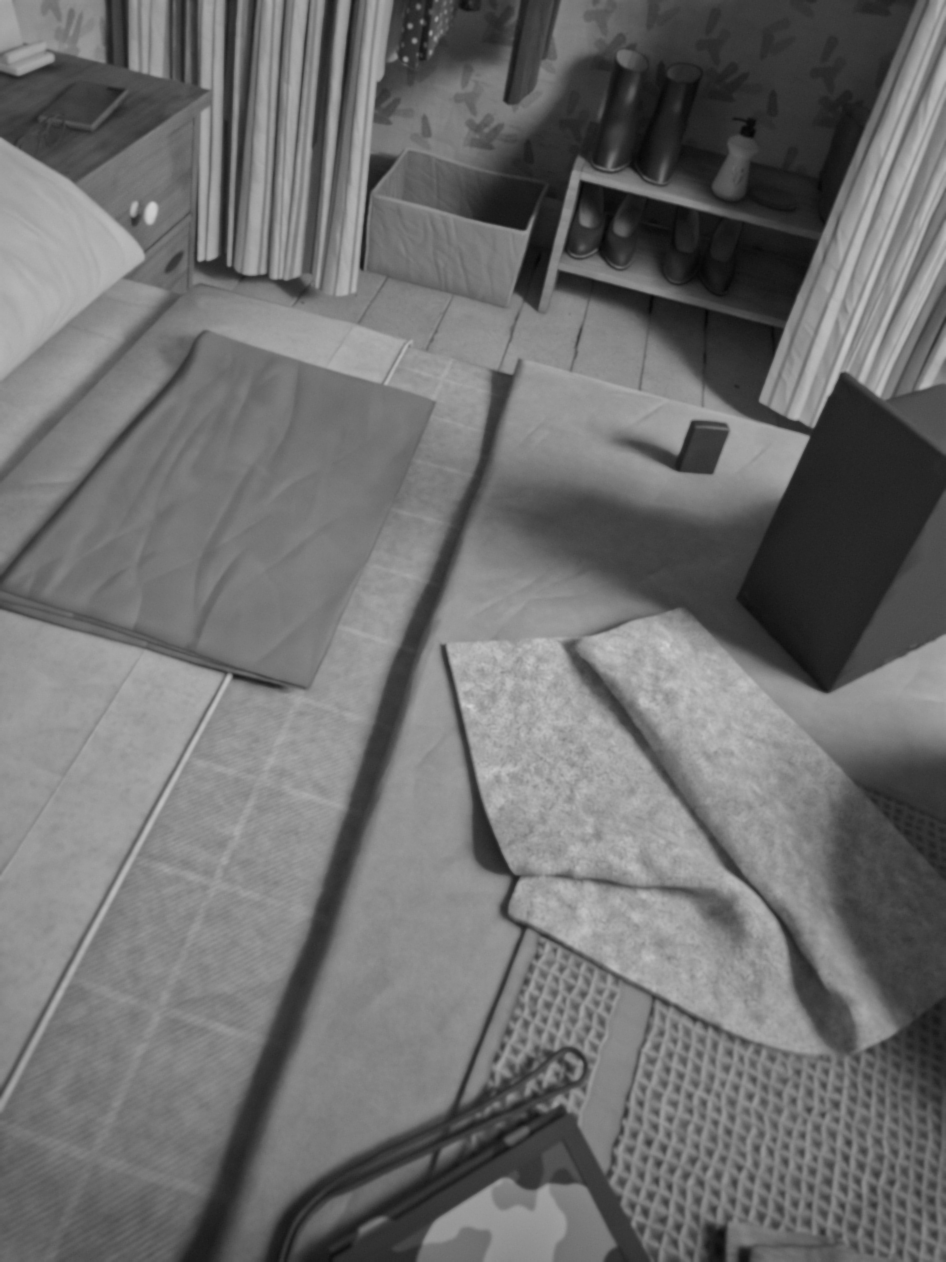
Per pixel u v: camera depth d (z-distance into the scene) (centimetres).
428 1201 48.0
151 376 98.6
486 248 234.2
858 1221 51.5
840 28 233.6
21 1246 46.0
